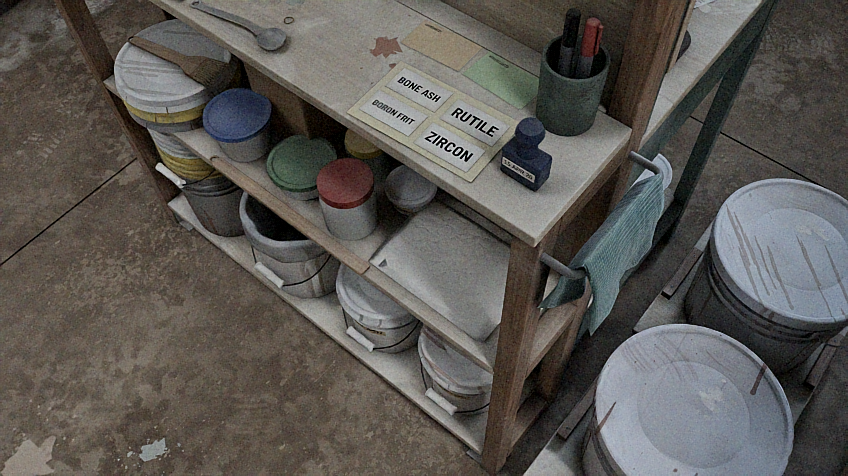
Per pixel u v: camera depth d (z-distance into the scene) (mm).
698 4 1075
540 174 748
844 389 1580
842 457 1501
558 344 1305
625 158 869
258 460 1533
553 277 1178
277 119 1335
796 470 1490
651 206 834
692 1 778
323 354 1660
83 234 1854
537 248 778
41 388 1631
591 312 827
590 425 1272
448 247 1192
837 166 1909
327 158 1263
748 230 1370
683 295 1611
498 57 883
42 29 2282
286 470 1520
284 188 1235
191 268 1791
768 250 1345
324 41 908
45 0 2359
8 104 2110
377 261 1194
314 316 1611
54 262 1811
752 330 1360
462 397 1395
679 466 1138
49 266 1805
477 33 908
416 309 1153
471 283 1162
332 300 1632
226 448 1548
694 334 1258
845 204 1392
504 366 1058
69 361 1665
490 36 905
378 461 1526
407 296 1166
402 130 822
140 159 1665
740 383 1208
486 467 1483
